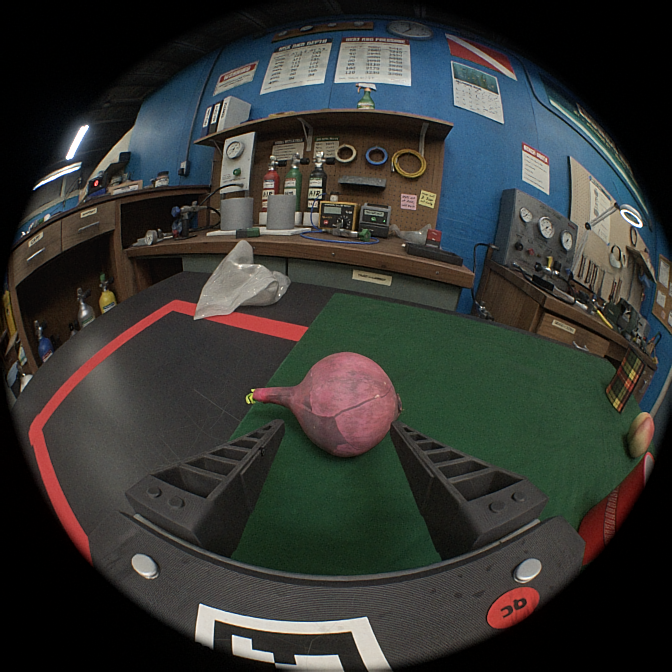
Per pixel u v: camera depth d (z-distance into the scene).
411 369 0.258
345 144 0.852
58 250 0.241
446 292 0.512
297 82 0.662
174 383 0.193
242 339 0.280
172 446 0.133
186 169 1.019
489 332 0.368
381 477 0.141
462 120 0.634
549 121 0.344
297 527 0.102
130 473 0.093
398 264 0.495
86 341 0.208
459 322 0.390
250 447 0.081
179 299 0.375
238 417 0.176
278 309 0.365
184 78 0.495
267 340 0.284
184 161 0.978
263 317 0.337
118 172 1.058
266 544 0.087
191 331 0.283
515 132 0.544
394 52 0.424
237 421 0.172
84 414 0.109
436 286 0.511
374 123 0.715
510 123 0.521
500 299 0.815
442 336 0.335
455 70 0.408
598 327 0.421
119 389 0.161
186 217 0.648
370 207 0.746
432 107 0.641
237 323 0.314
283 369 0.238
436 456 0.070
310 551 0.088
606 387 0.202
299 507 0.116
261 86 0.680
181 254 0.653
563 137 0.358
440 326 0.365
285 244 0.531
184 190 0.904
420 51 0.370
